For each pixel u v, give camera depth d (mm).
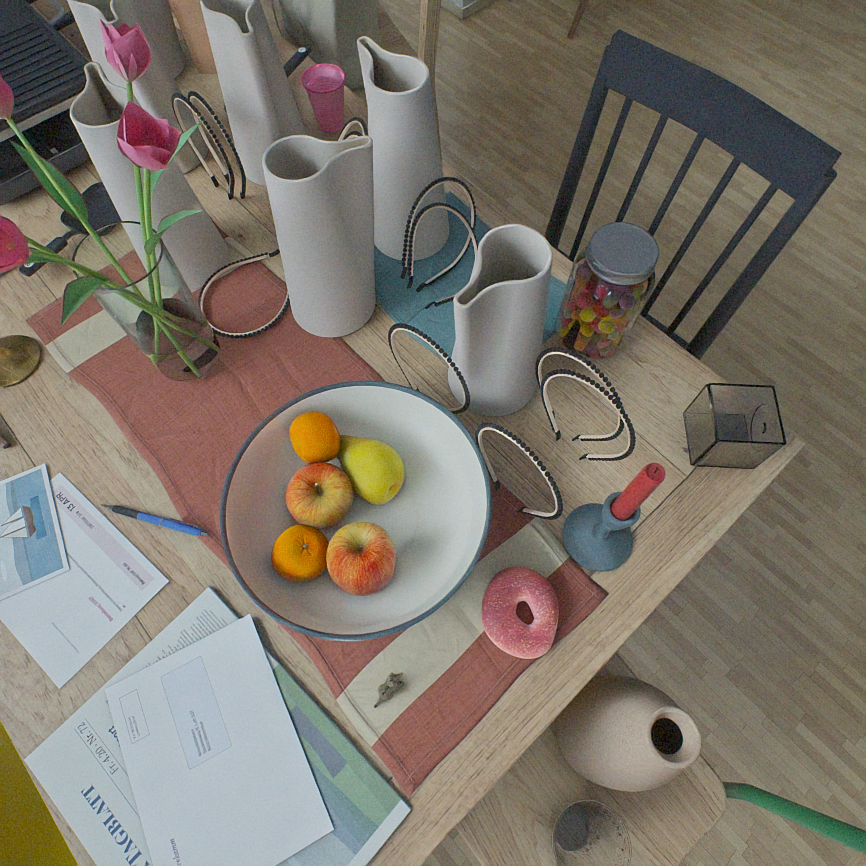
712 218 1897
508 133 2065
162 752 596
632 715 642
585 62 2229
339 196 654
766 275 1799
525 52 2255
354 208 685
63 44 911
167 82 854
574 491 722
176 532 700
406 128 697
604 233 674
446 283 856
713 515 709
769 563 1427
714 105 854
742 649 1344
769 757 1252
